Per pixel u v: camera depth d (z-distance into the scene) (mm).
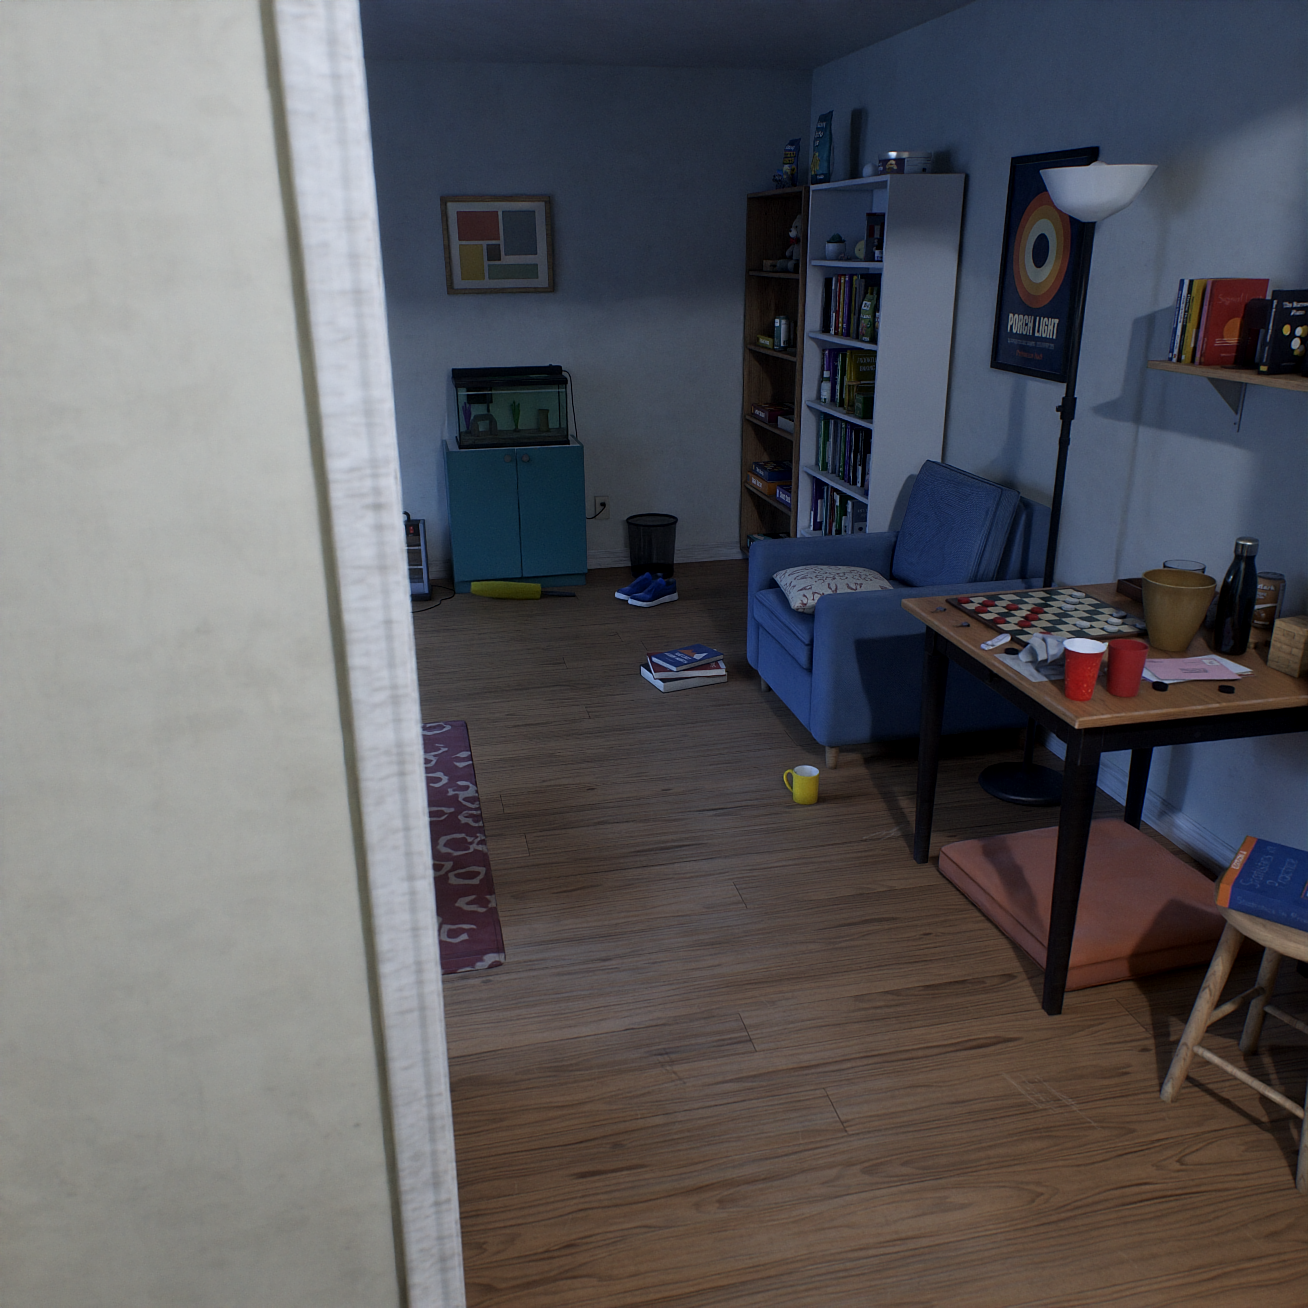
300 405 978
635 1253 1914
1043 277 3590
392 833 1113
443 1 3801
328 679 1062
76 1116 1153
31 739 1022
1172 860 2887
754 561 4067
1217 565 2945
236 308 943
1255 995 2271
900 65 4479
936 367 4218
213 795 1074
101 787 1049
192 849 1087
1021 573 3636
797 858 3116
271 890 1119
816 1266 1888
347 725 1080
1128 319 3220
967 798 3444
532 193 5273
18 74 862
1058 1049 2383
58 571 980
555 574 5505
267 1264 1262
